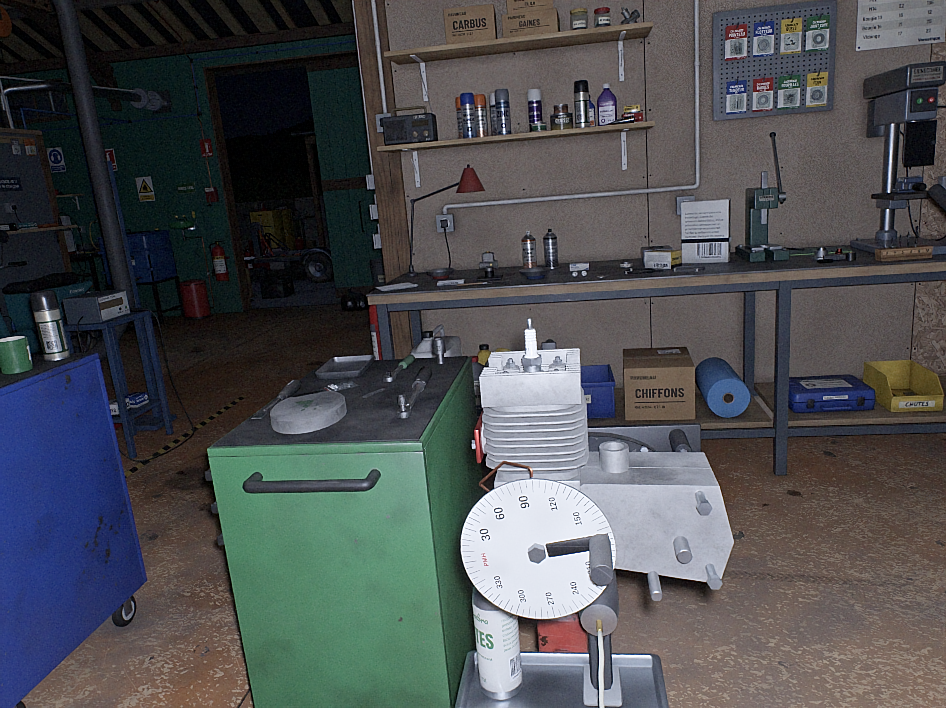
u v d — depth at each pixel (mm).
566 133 3075
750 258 2959
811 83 3056
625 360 3162
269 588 1375
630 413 3078
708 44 3138
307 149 13052
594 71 3228
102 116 8170
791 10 3046
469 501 1711
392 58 3158
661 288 2822
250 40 7684
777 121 3178
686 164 3275
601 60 3213
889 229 3045
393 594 1340
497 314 3573
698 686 1790
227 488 1331
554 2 3179
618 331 3512
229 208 8285
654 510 741
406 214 3513
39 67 8074
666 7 3124
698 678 1818
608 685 1000
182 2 7136
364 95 3396
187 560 2644
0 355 1868
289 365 5598
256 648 1415
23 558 1796
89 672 2043
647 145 3277
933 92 2676
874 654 1851
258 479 1298
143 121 8120
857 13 3031
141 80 8004
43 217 6451
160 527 2937
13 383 1798
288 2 7216
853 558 2296
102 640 2192
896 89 2761
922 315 3302
